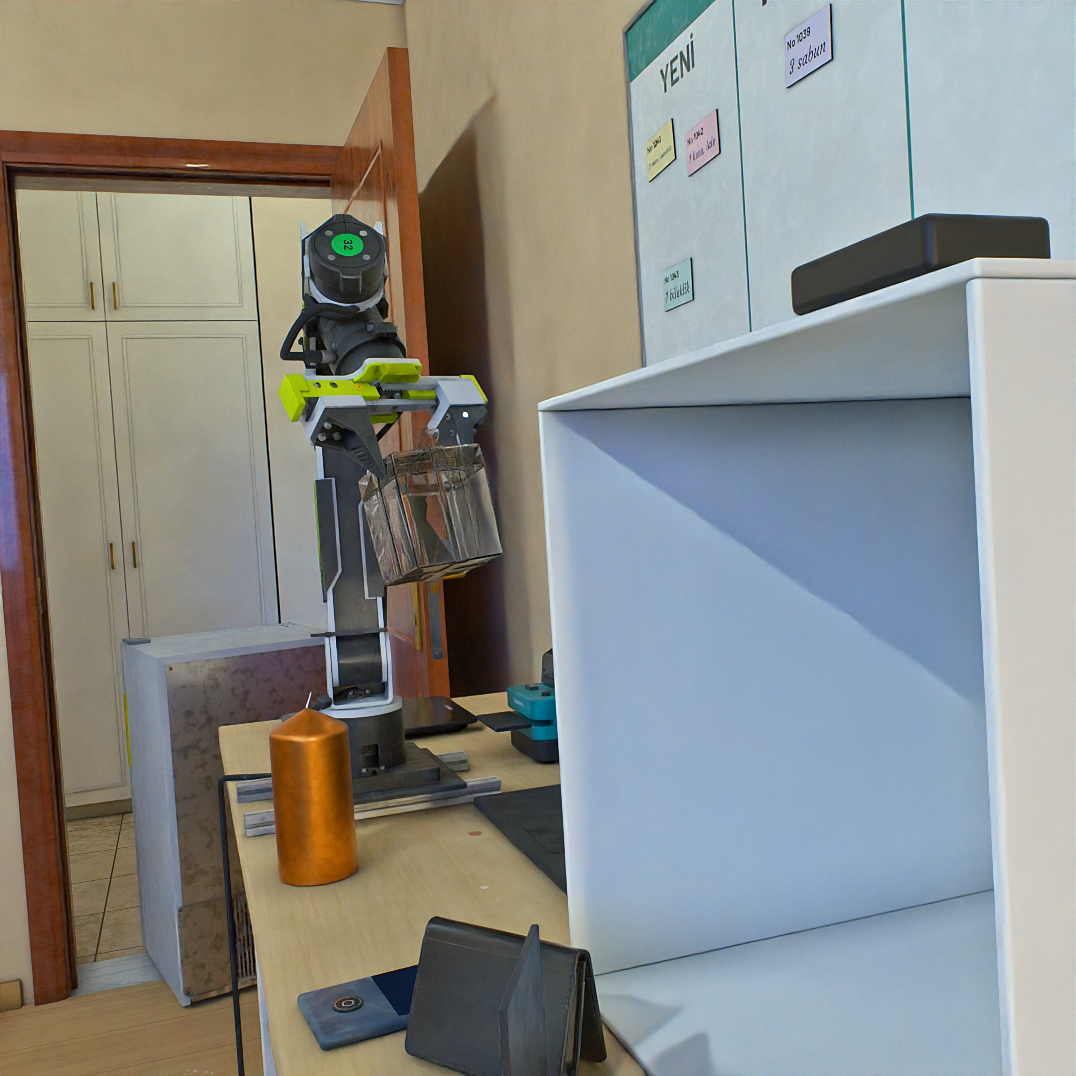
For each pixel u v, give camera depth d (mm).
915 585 776
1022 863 316
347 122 2842
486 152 2261
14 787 2606
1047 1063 320
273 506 4449
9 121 2581
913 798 778
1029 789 317
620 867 704
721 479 723
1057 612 319
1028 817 317
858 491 759
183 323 4332
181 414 4334
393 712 1159
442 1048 607
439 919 641
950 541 785
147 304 4283
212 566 4382
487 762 1318
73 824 4195
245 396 4414
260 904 883
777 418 737
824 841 754
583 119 1742
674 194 1428
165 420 4315
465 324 2515
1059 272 317
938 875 786
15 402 2584
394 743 1159
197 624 4366
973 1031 602
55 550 4190
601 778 698
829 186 1098
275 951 786
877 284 352
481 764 1310
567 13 1775
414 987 630
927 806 782
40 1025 2510
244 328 4409
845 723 758
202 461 4363
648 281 1523
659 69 1444
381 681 1155
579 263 1802
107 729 4261
